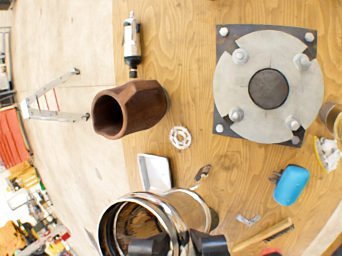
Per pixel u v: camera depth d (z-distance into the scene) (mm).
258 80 219
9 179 4104
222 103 268
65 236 6385
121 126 385
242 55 212
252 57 220
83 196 3182
